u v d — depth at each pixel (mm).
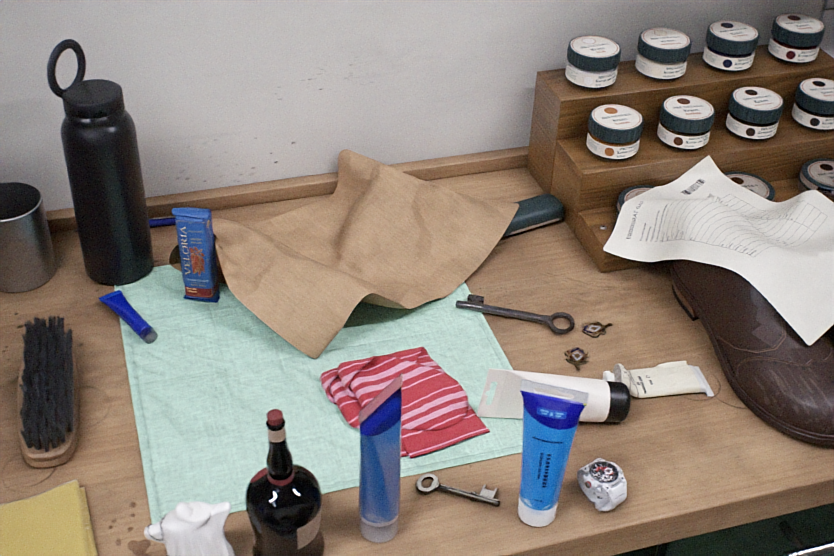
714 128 1383
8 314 1196
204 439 1058
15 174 1280
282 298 1153
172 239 1312
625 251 1259
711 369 1162
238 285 1172
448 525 989
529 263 1297
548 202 1347
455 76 1375
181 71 1265
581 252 1318
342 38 1299
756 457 1066
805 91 1371
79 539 949
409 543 972
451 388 1108
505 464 1048
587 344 1187
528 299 1245
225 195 1354
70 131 1136
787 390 1076
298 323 1145
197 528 898
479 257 1282
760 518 1052
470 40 1351
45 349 1091
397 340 1181
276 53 1286
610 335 1200
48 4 1175
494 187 1422
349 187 1361
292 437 1065
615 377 1120
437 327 1199
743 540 1124
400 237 1279
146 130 1295
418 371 1120
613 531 994
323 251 1298
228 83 1291
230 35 1256
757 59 1420
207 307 1213
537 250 1318
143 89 1264
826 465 1060
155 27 1225
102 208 1177
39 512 975
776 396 1082
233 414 1087
